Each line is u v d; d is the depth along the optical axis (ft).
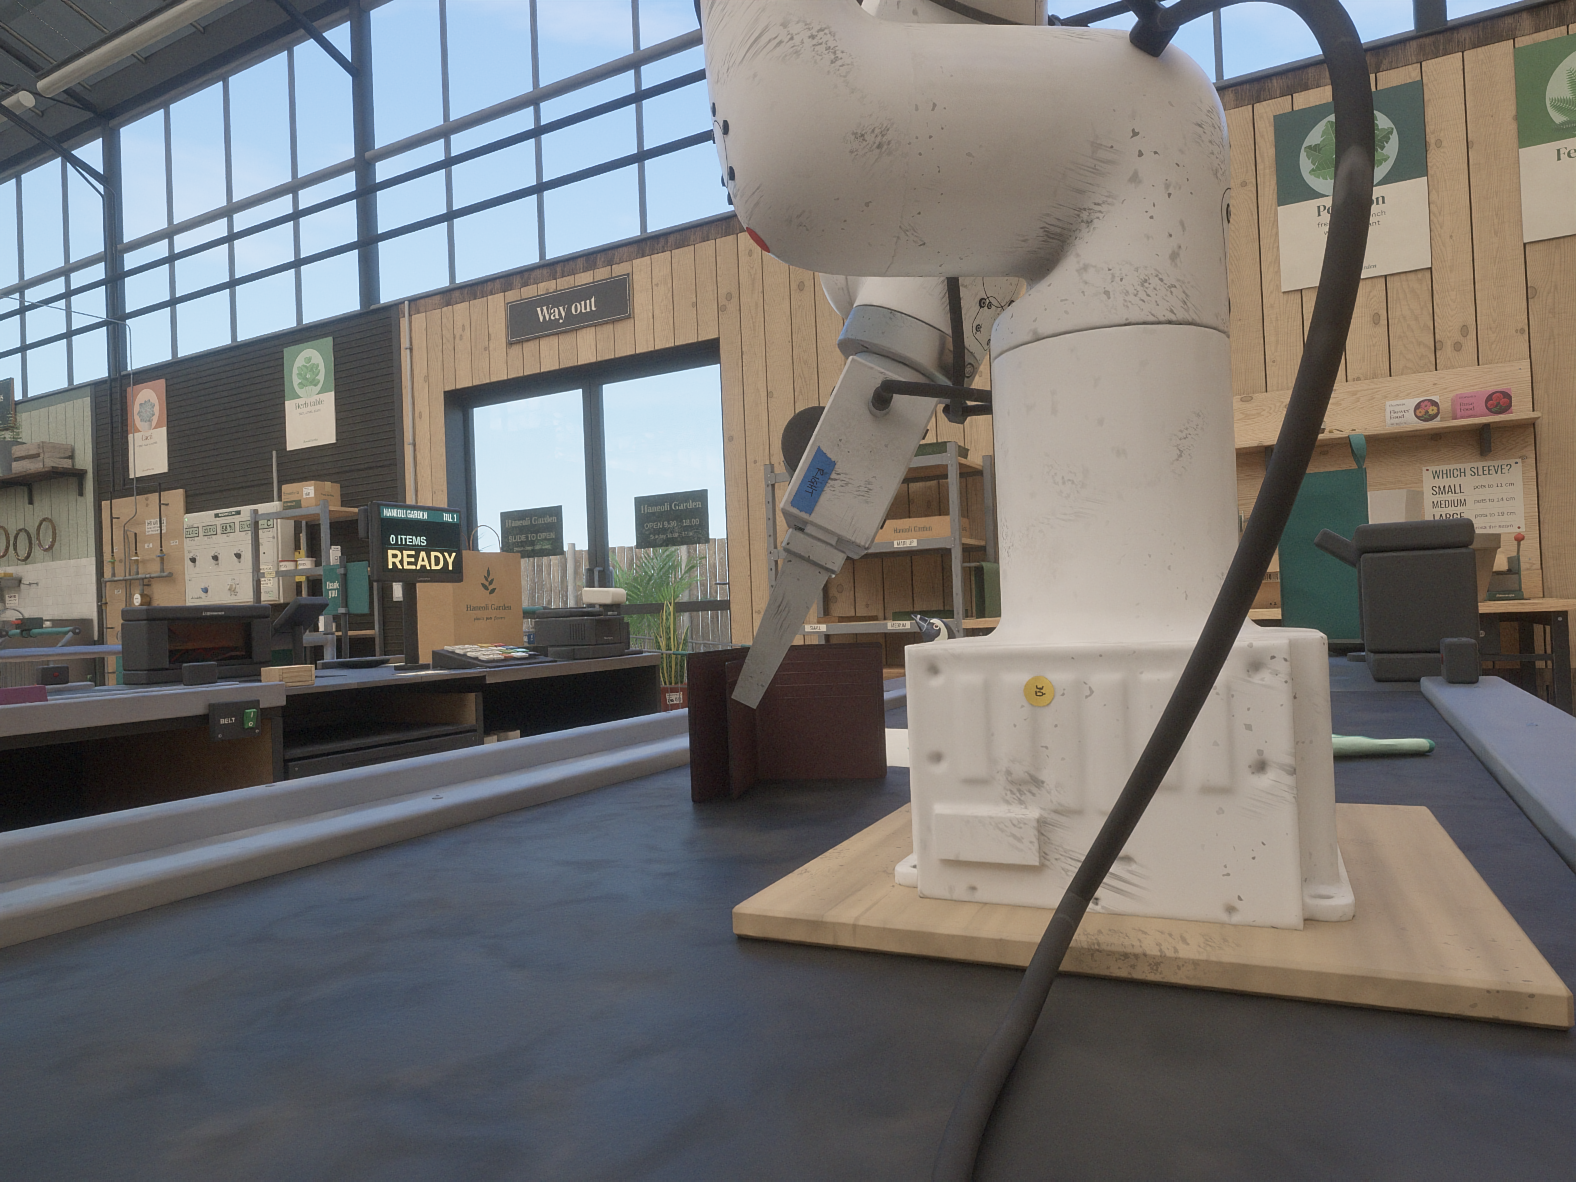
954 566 13.355
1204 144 1.049
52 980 0.947
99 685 26.236
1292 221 12.915
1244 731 0.868
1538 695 11.761
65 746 6.593
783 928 0.964
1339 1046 0.702
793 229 1.072
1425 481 12.223
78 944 1.056
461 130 20.202
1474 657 2.824
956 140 1.017
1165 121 1.037
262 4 22.434
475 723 7.083
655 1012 0.812
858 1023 0.774
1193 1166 0.562
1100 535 1.037
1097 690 0.917
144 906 1.188
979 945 0.883
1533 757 1.602
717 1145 0.604
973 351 1.740
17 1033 0.822
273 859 1.333
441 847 1.450
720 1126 0.627
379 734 6.625
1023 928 0.887
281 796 1.812
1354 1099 0.628
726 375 17.038
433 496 20.382
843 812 1.583
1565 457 11.622
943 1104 0.643
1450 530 3.316
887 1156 0.585
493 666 7.270
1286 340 12.992
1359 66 0.602
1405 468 12.322
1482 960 0.767
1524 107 11.755
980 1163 0.573
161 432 24.800
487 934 1.034
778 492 16.574
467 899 1.169
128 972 0.961
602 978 0.894
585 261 18.460
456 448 20.441
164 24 21.857
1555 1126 0.588
